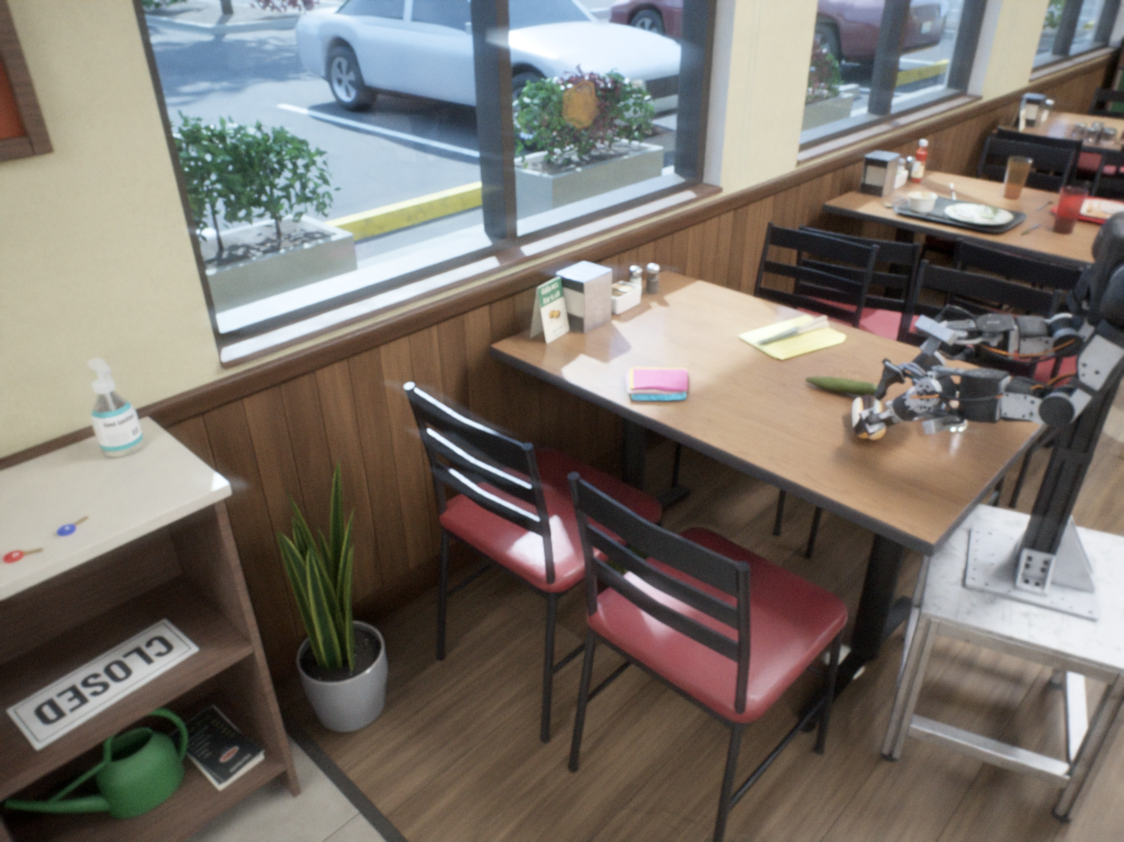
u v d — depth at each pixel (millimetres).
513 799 1896
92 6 1370
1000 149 3837
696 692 1578
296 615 2147
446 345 2197
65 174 1426
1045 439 2803
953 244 3705
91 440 1586
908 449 1776
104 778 1678
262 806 1884
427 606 2429
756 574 1823
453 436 1756
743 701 1508
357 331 1966
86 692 1550
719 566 1346
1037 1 4415
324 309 1976
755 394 1983
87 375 1568
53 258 1458
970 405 1567
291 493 2000
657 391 1952
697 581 1803
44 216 1425
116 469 1502
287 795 1907
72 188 1441
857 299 2793
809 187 3318
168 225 1580
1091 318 1484
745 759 1983
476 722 2078
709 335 2264
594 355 2164
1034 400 1481
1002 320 1766
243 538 1945
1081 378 1429
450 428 1754
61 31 1351
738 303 2451
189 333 1683
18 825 1717
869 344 2212
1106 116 4956
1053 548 1759
